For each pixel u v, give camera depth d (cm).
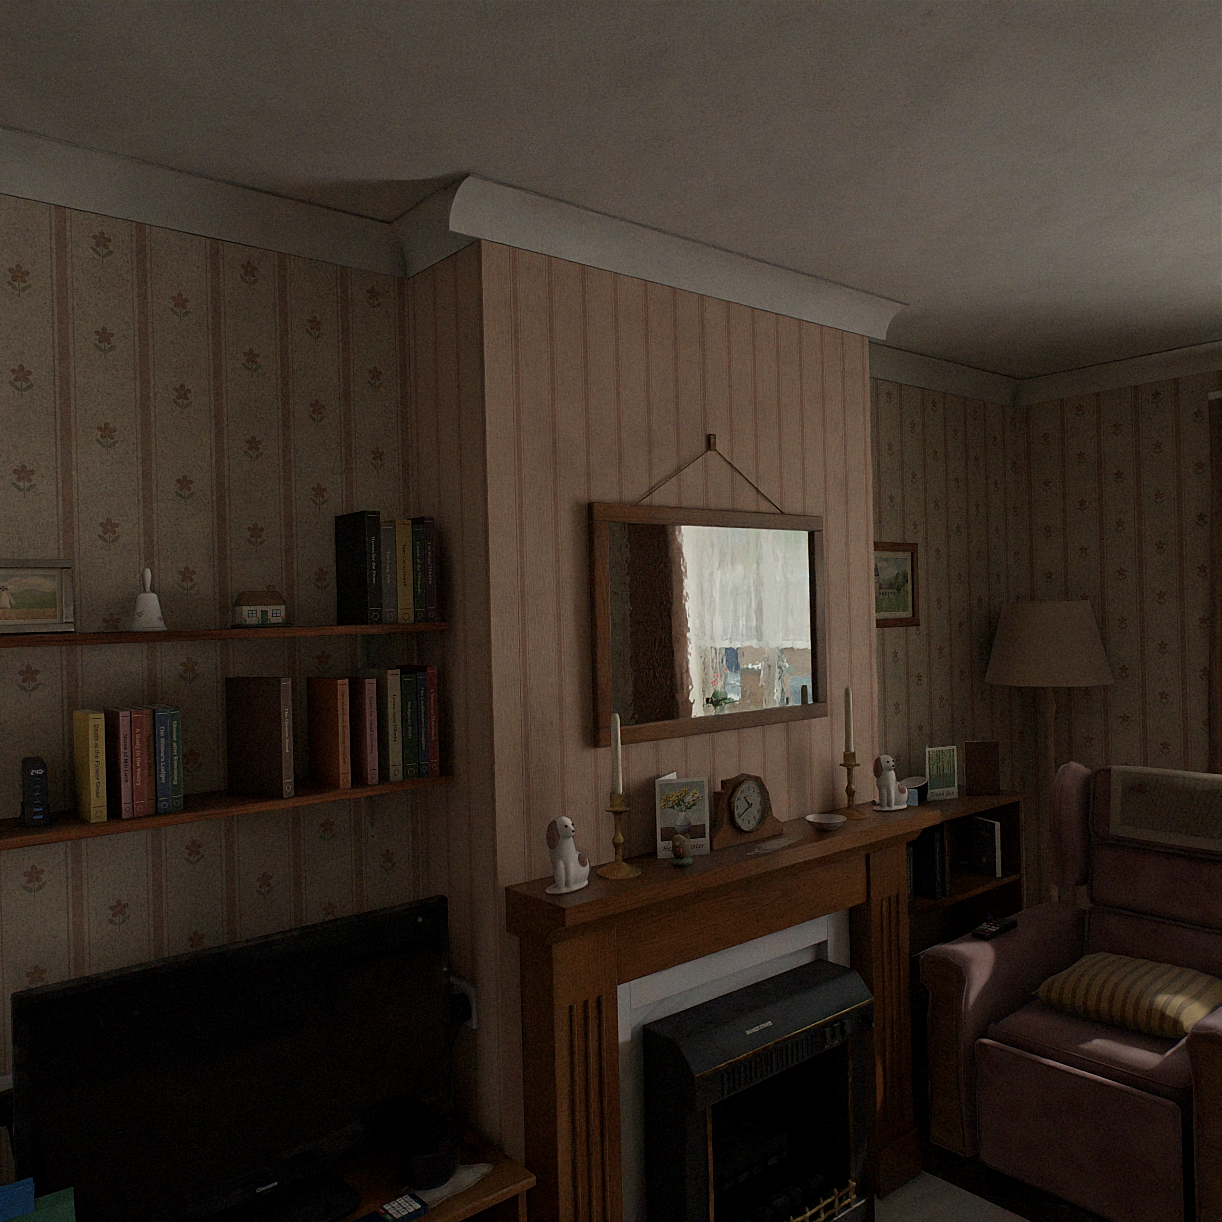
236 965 170.8
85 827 161.7
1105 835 293.6
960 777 359.0
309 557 205.9
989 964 266.0
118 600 182.7
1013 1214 248.0
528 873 203.1
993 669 352.2
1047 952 285.3
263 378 200.5
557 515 209.2
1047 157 186.9
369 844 213.4
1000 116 170.6
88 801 166.0
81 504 179.1
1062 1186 239.5
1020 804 334.4
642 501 224.4
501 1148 199.2
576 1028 195.4
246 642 197.4
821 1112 246.3
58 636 159.6
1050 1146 241.7
